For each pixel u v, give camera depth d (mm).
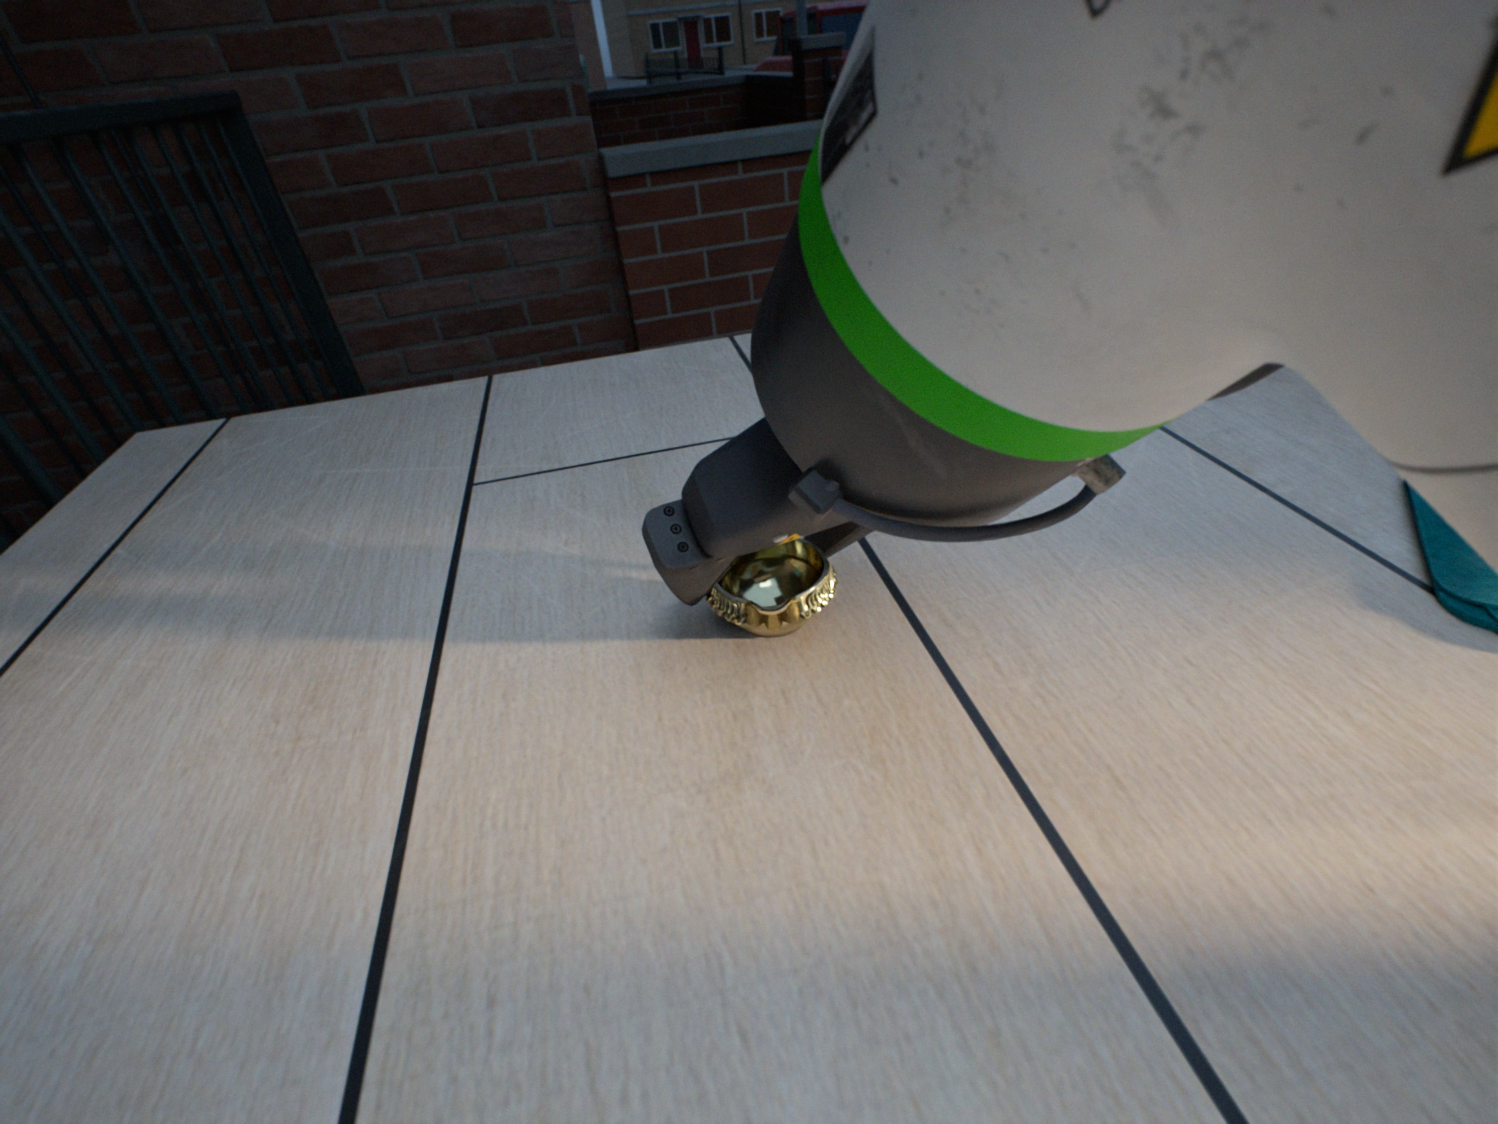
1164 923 246
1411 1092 203
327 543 498
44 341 1656
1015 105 98
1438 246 78
